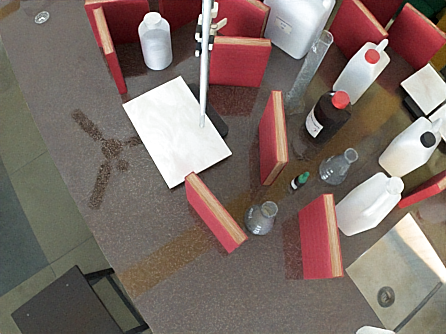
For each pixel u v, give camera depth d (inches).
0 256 66.90
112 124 39.87
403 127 42.60
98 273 55.55
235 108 41.54
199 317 34.12
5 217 69.62
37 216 70.36
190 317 34.06
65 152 38.43
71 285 44.21
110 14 37.72
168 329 33.52
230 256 36.25
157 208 37.26
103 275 58.34
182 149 38.27
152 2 46.04
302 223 36.58
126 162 38.58
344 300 35.51
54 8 45.05
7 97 78.55
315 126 37.61
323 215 30.29
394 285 44.71
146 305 34.10
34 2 45.39
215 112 40.23
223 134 39.57
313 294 35.55
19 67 41.61
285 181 39.17
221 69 39.07
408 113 43.36
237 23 41.04
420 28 40.09
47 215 70.63
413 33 41.63
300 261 36.55
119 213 36.79
